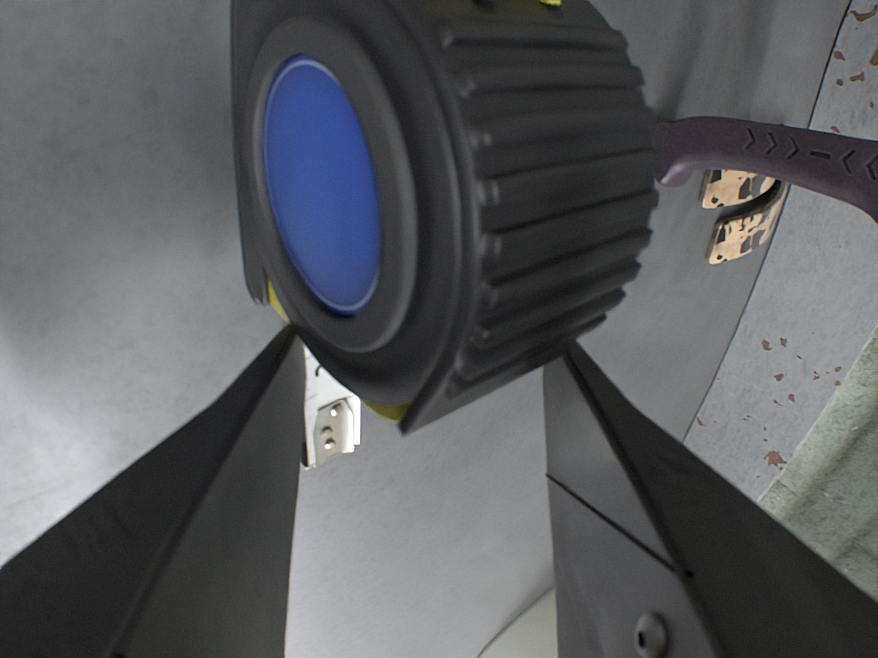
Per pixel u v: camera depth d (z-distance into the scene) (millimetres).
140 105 79
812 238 320
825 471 423
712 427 477
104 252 90
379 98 54
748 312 394
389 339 70
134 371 107
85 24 66
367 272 69
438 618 342
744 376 422
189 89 83
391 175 56
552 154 54
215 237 103
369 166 61
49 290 86
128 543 50
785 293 358
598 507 72
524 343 64
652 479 61
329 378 134
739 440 453
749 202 280
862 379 357
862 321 309
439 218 54
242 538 70
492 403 211
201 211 98
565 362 89
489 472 247
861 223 284
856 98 253
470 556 302
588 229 58
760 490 451
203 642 55
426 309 61
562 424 90
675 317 294
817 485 435
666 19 148
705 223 251
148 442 119
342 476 176
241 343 122
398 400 73
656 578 53
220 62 84
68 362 95
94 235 87
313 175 72
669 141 168
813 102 275
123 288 96
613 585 65
